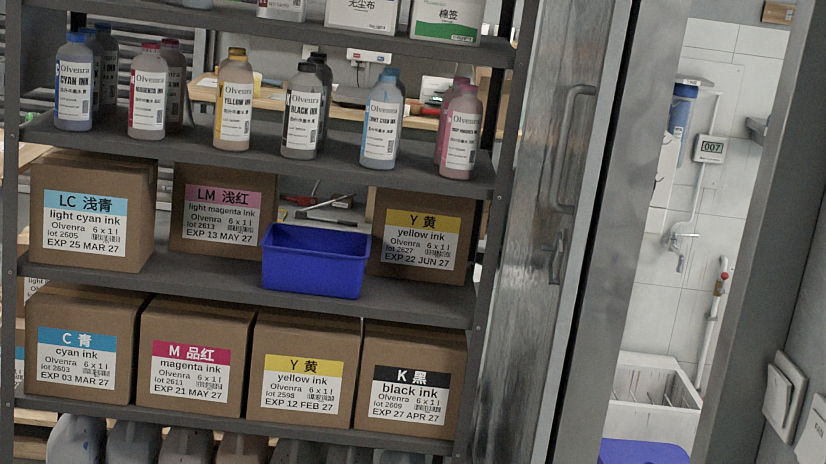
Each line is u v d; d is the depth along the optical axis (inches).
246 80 95.24
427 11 95.12
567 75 104.35
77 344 101.37
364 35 93.22
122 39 223.92
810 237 46.97
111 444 109.50
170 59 98.96
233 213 106.59
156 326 101.05
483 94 202.83
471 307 103.31
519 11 225.16
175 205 106.13
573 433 97.05
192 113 111.60
